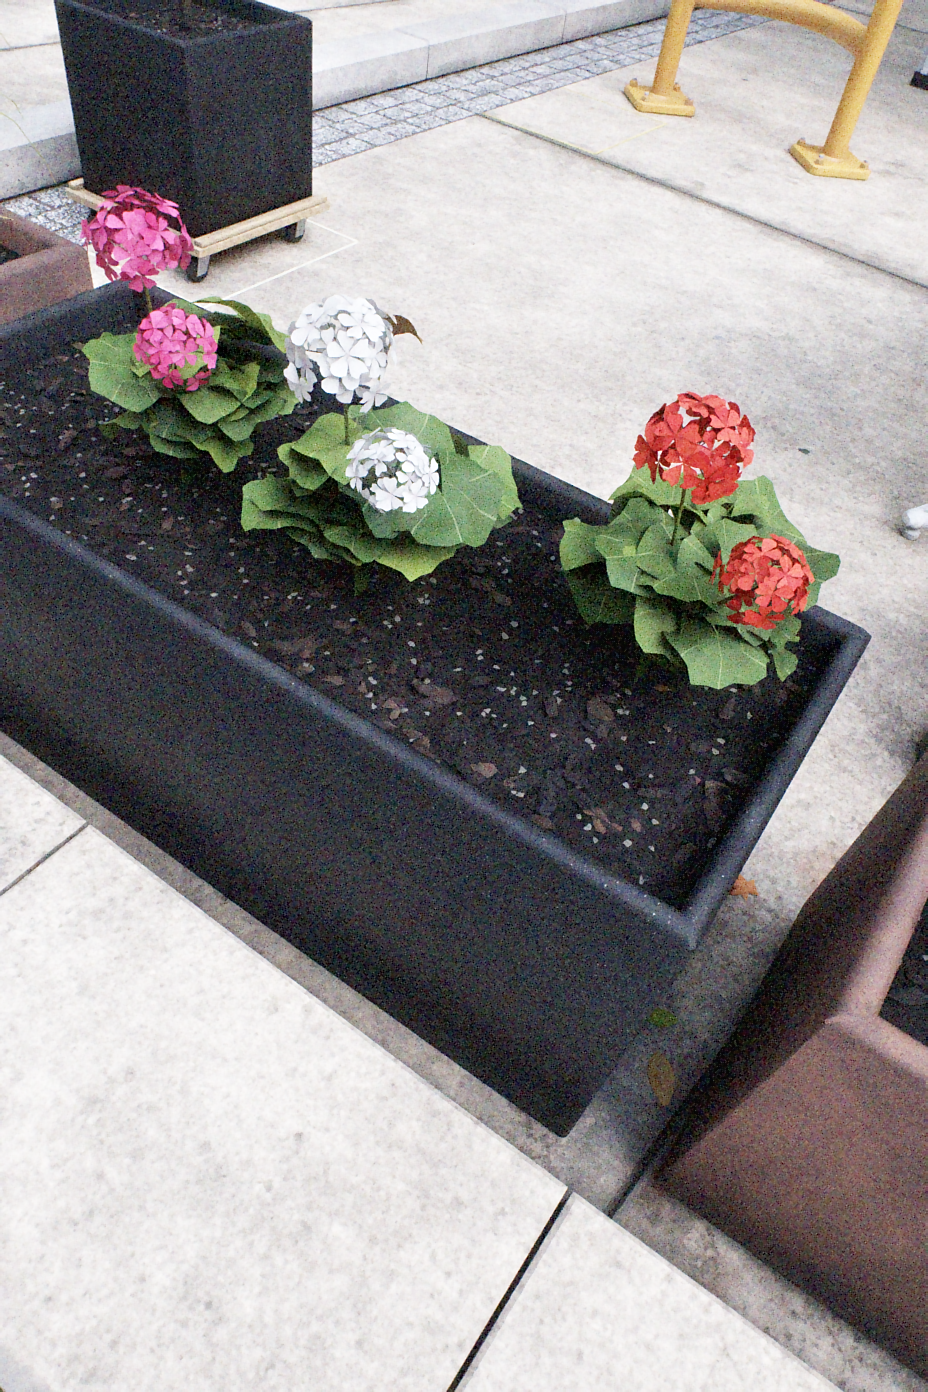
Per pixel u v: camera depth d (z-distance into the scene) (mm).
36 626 956
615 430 1920
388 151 2809
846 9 5199
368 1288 813
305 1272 815
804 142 3251
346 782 780
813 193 3043
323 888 941
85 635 900
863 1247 773
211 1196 846
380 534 738
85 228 753
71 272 1208
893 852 766
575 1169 971
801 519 1795
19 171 2264
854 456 1974
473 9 4103
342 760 761
